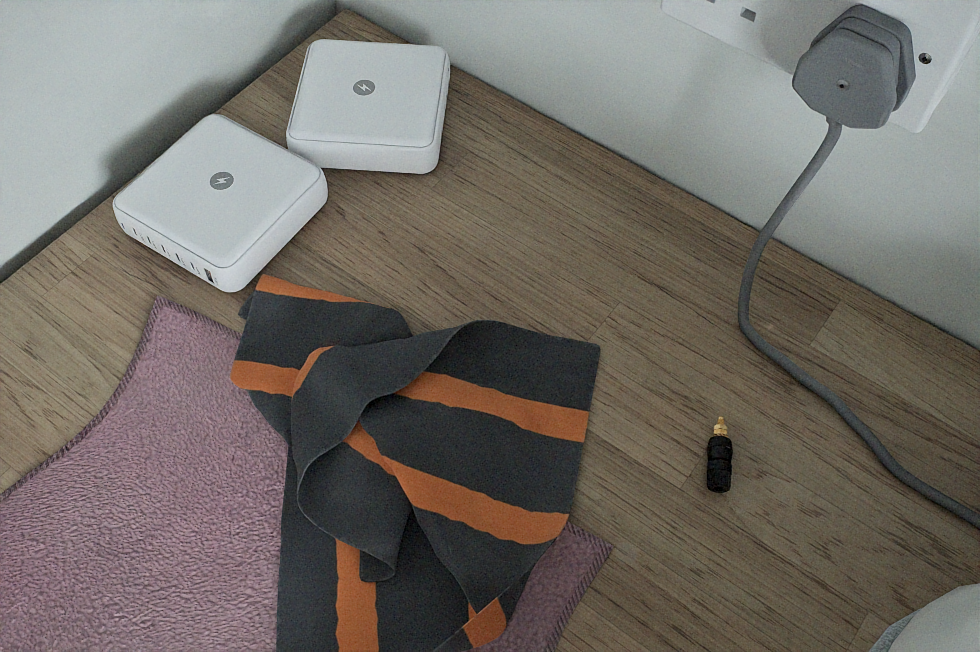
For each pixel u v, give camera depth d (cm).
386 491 53.9
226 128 65.8
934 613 38.4
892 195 57.4
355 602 51.9
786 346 60.8
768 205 64.0
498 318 61.7
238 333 60.7
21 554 53.2
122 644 50.7
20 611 51.6
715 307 62.3
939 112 51.8
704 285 63.2
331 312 60.8
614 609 52.1
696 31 57.9
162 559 53.2
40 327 60.9
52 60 59.1
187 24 66.4
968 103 50.4
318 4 76.4
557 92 69.1
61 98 61.0
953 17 43.4
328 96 67.4
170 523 54.2
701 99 61.3
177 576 52.7
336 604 51.9
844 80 45.8
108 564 53.0
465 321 61.5
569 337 61.0
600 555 53.5
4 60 56.4
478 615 48.4
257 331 60.6
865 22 44.9
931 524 54.8
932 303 61.2
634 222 65.9
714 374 59.7
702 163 65.1
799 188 53.5
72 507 54.6
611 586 52.7
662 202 66.8
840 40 44.6
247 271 61.4
